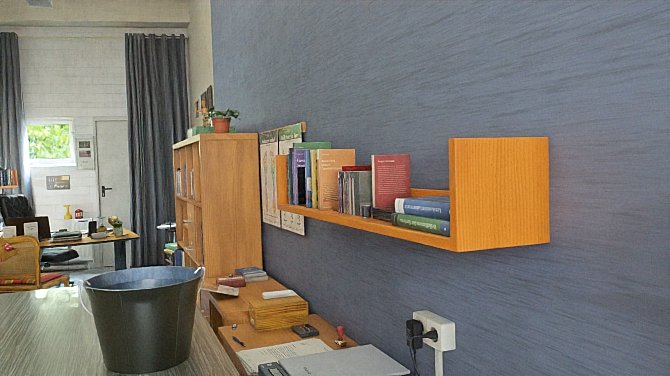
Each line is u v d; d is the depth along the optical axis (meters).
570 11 1.020
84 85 7.897
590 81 0.985
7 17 7.407
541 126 1.102
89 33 7.881
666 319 0.868
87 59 7.890
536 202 1.077
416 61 1.538
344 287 2.103
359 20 1.873
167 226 7.118
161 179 7.931
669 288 0.861
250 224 3.165
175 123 7.988
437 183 1.466
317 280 2.385
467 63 1.320
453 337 1.418
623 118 0.925
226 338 2.099
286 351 1.887
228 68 3.956
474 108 1.302
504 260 1.226
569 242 1.047
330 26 2.118
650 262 0.890
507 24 1.182
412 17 1.548
